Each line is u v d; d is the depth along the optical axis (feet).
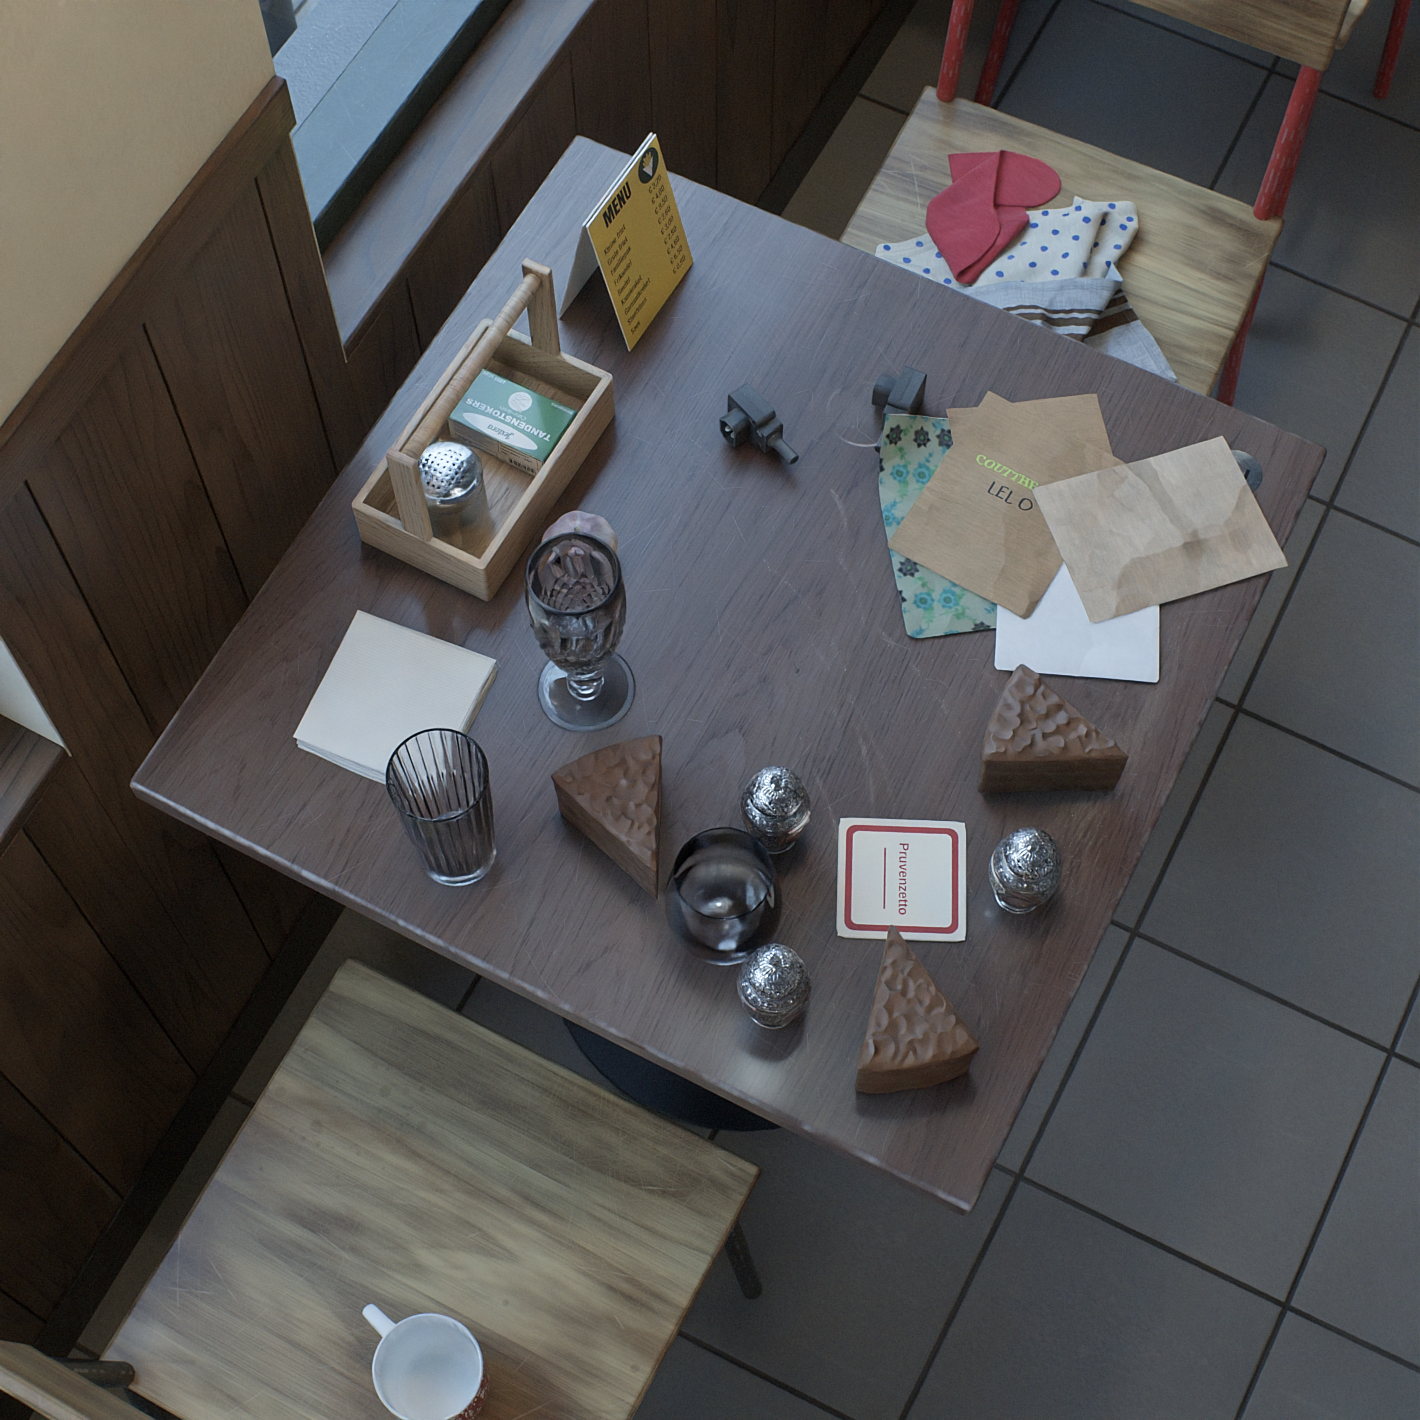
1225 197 7.589
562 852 5.574
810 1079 5.321
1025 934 5.476
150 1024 6.930
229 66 4.956
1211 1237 7.596
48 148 4.455
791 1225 7.627
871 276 6.323
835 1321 7.484
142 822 6.256
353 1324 5.971
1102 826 5.598
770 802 5.575
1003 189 7.581
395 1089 6.255
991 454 6.050
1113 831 5.592
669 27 7.353
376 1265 6.041
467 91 6.548
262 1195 6.124
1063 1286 7.529
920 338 6.231
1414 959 8.024
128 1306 7.507
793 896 5.522
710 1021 5.385
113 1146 7.066
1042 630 5.825
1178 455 6.057
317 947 8.034
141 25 4.564
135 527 5.491
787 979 5.136
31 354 4.729
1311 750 8.386
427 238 6.338
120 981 6.577
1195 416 6.119
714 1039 5.365
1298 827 8.251
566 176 6.482
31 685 5.343
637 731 5.716
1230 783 8.329
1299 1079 7.835
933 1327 7.473
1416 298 9.283
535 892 5.529
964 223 7.476
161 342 5.218
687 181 6.472
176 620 5.919
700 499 6.009
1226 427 6.104
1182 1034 7.911
